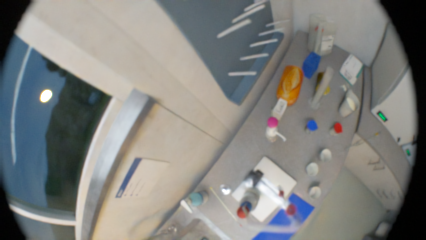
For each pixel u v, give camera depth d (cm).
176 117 41.1
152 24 21.1
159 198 59.5
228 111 63.5
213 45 34.4
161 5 18.7
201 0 23.1
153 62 26.6
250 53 49.5
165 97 34.3
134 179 39.7
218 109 56.2
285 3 49.6
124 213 44.4
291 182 50.1
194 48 31.0
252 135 68.4
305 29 70.0
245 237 50.9
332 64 54.3
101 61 18.1
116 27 16.5
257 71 54.7
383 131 24.7
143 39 21.9
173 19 22.5
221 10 28.5
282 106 58.3
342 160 40.6
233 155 69.6
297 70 59.5
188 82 37.2
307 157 51.5
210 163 81.7
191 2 22.1
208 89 45.1
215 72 41.2
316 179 45.7
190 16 24.5
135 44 21.3
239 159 67.5
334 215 75.0
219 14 29.0
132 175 38.2
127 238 57.9
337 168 41.1
